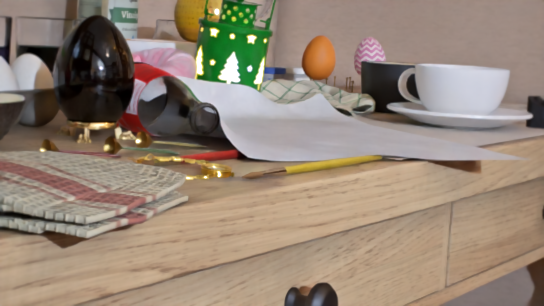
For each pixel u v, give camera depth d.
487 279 1.152
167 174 0.624
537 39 1.680
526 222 1.231
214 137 0.968
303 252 0.814
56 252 0.531
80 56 0.872
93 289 0.557
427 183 0.893
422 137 1.044
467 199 1.075
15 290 0.511
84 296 0.552
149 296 0.662
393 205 0.844
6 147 0.822
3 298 0.505
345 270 0.874
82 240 0.546
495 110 1.237
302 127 1.076
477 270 1.119
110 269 0.567
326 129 1.070
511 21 1.699
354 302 0.893
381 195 0.824
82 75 0.870
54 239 0.529
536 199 1.251
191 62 1.156
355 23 1.834
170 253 0.609
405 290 0.975
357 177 0.788
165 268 0.607
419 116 1.145
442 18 1.756
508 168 1.050
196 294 0.703
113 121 0.896
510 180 1.058
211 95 1.147
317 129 1.065
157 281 0.603
